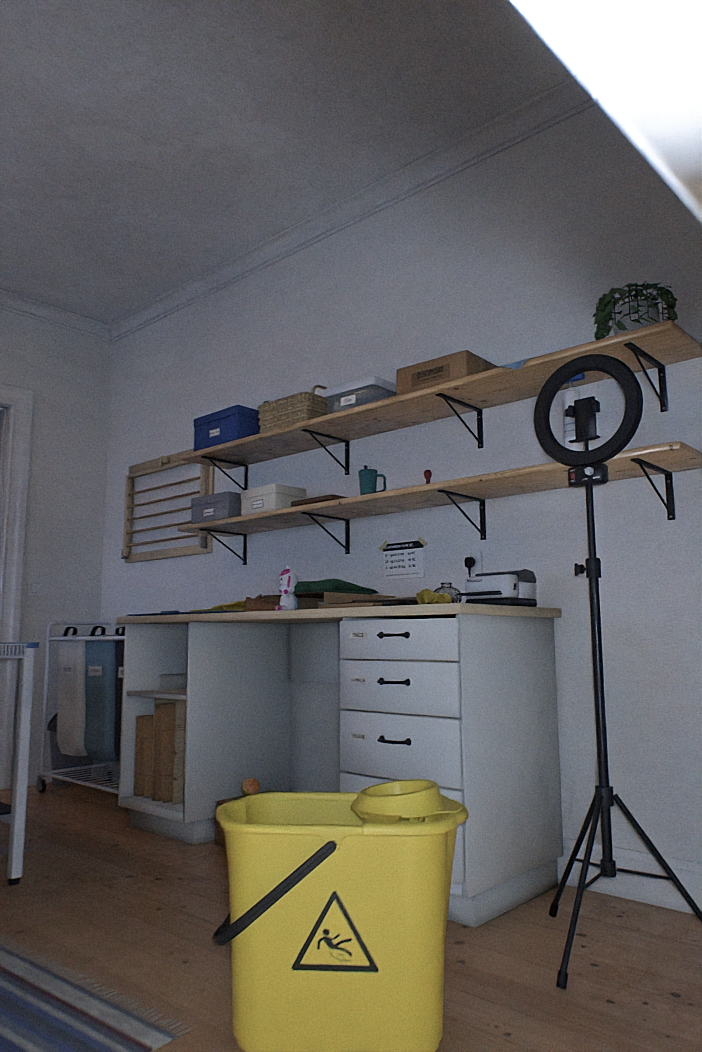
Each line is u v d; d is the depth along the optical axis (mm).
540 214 2784
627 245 2543
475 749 2142
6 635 4131
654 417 2421
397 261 3238
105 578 4571
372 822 1466
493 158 2954
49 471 4419
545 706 2456
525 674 2384
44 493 4383
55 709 4304
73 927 2094
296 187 3288
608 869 1904
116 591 4472
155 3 2334
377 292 3298
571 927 1754
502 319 2848
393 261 3254
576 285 2655
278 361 3698
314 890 1463
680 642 2295
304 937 1454
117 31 2441
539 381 2555
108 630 4487
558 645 2560
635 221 2533
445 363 2644
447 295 3037
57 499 4438
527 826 2304
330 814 1759
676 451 2096
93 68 2598
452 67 2601
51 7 2347
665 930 2055
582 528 2546
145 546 4315
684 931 2047
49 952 1927
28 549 4281
